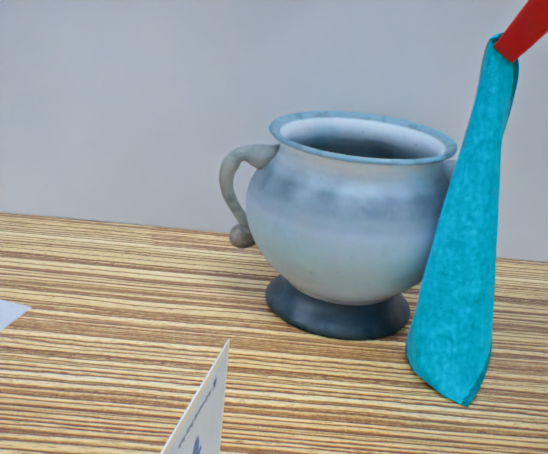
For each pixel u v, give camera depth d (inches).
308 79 33.93
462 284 24.85
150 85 34.10
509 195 36.01
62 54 33.59
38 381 23.78
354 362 26.71
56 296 29.13
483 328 25.58
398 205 25.48
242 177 35.76
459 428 23.62
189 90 34.17
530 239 36.89
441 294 25.03
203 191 36.05
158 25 33.07
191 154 35.34
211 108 34.48
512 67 24.15
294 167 26.55
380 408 24.22
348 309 28.33
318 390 24.84
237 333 27.82
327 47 33.38
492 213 24.73
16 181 35.93
